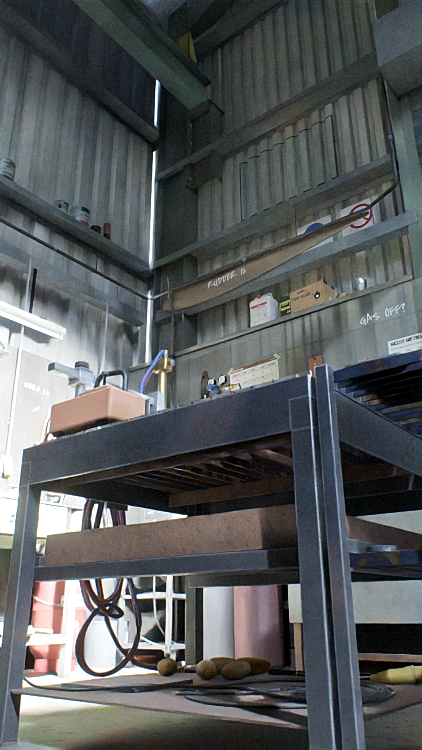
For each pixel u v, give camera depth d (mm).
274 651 3141
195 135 5779
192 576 2227
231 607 3423
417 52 3805
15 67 5002
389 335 3770
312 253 4337
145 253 5803
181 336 5098
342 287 4350
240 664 1773
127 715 1987
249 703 1293
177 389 4796
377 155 4510
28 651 3651
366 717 1161
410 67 3910
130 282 5525
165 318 5143
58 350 4709
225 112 5754
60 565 1668
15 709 1590
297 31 5445
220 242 5168
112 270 5367
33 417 4079
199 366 4718
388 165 4285
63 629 3232
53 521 3292
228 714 1204
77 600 3584
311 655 1099
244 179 5326
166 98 6265
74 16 5842
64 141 5275
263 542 1299
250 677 1874
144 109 6433
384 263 4189
